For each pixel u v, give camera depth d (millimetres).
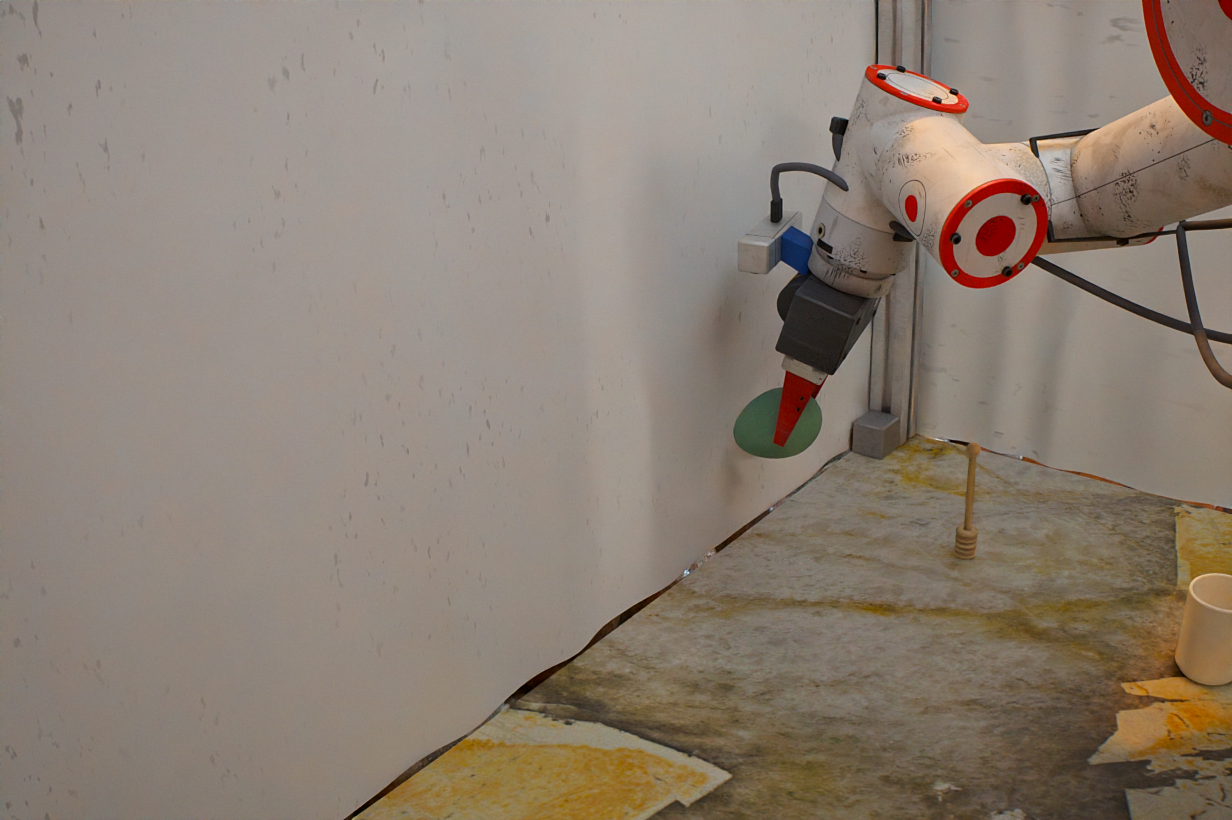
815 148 1043
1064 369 1122
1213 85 378
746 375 1030
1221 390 1027
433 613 771
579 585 896
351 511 697
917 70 1073
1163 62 402
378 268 669
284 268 619
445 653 788
